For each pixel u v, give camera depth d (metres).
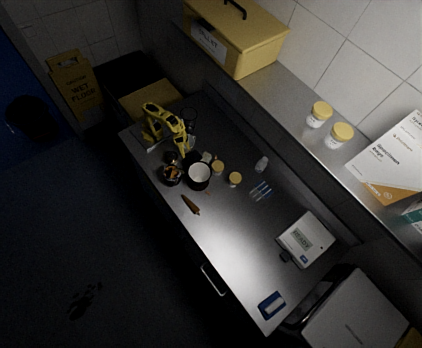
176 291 1.769
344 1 0.632
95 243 1.862
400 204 0.682
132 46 1.845
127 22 1.674
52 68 1.542
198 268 1.700
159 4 1.370
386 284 1.086
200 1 0.812
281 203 1.190
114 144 2.267
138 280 1.777
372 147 0.617
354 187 0.693
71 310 1.651
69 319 1.627
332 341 0.943
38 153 2.151
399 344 0.971
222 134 1.339
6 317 1.597
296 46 0.818
